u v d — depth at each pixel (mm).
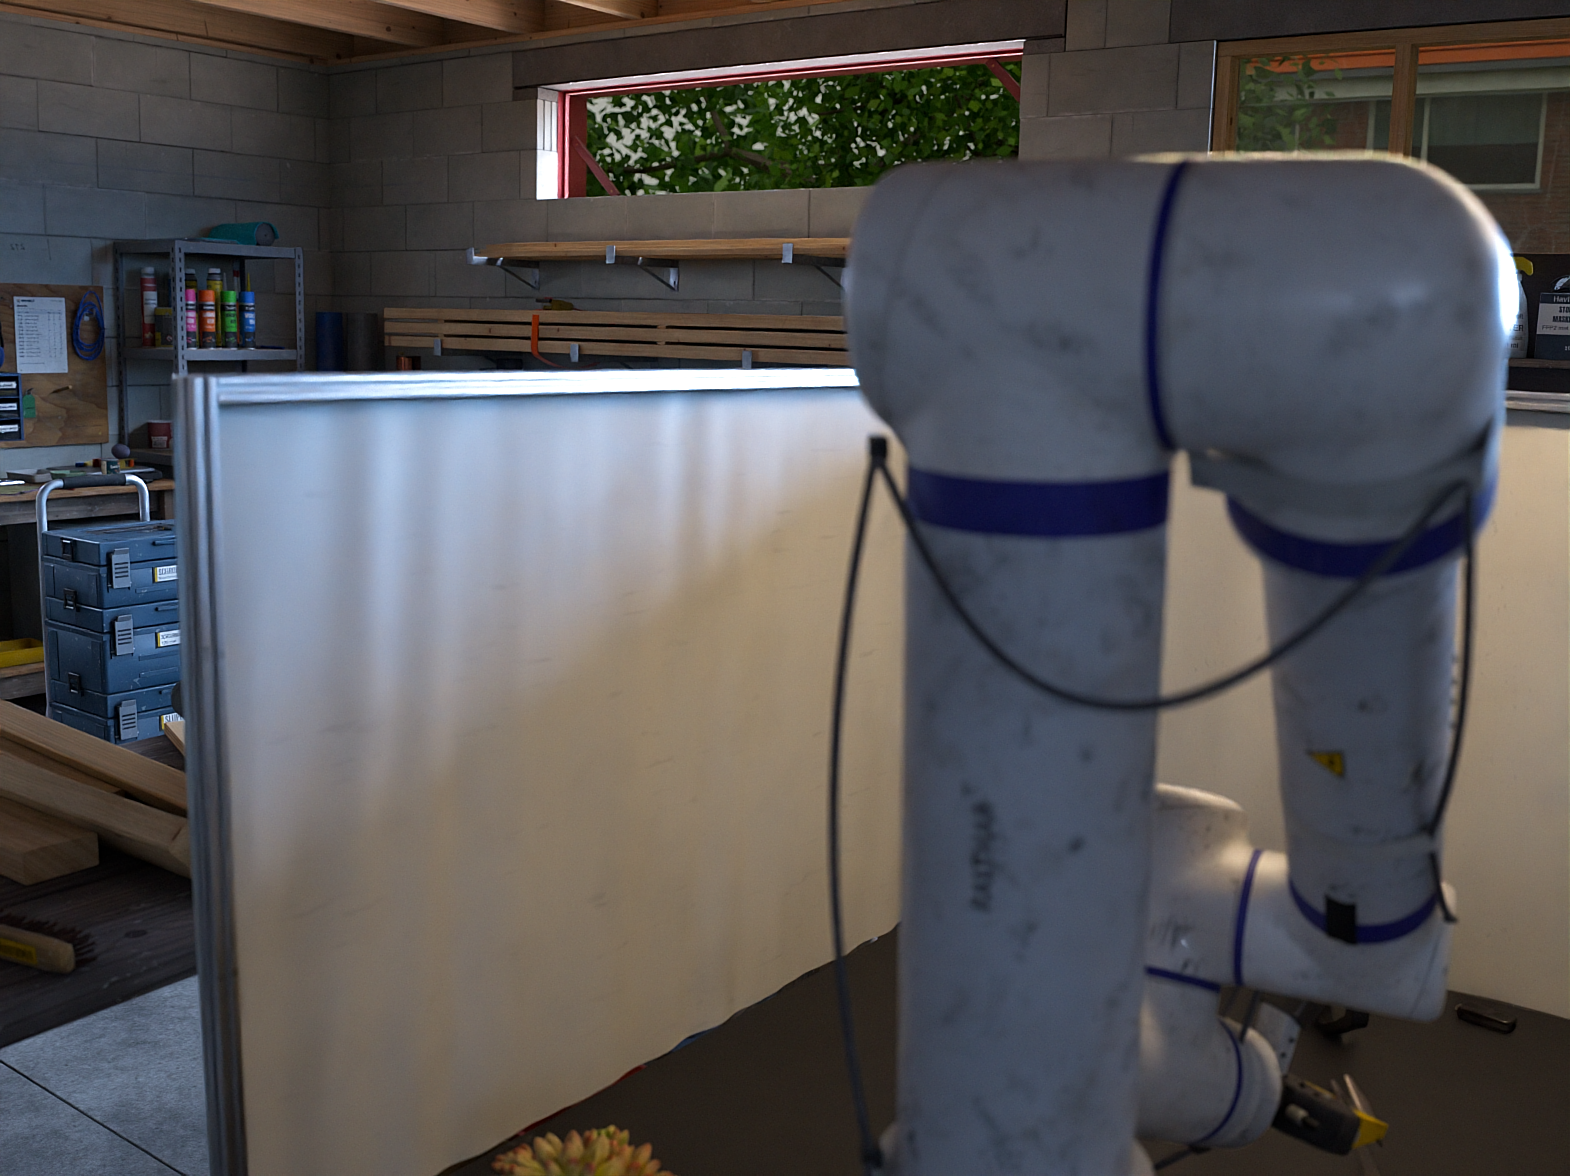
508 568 1397
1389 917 960
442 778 1364
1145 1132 1081
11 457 5943
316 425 1210
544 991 1508
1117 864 744
